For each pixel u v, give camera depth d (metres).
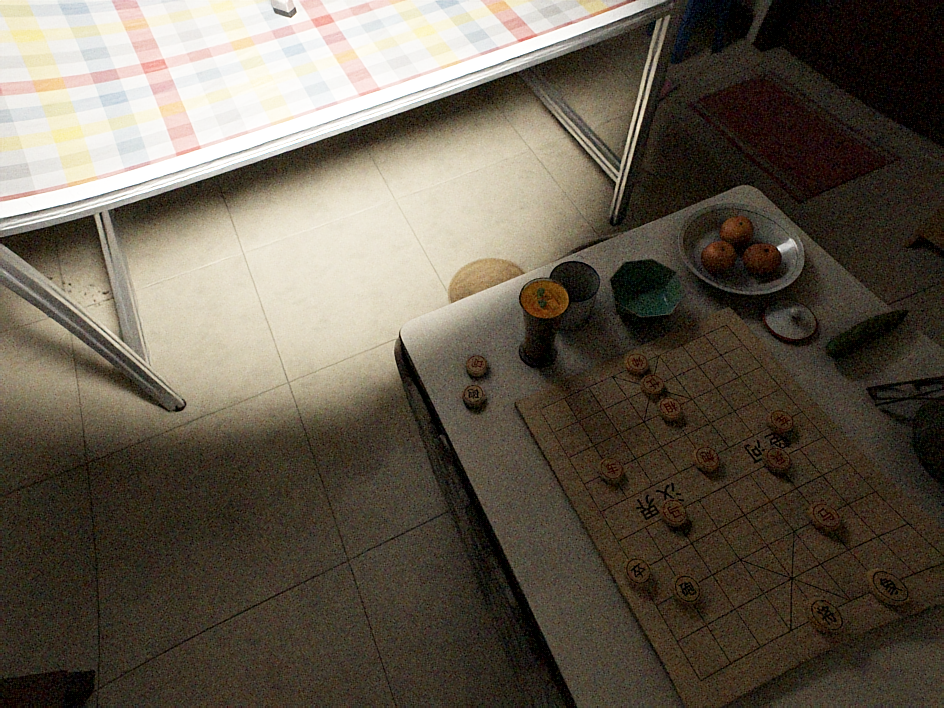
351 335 1.874
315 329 1.892
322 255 2.056
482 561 1.047
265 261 2.052
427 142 2.345
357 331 1.881
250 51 1.284
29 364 1.867
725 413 0.894
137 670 1.409
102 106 1.195
